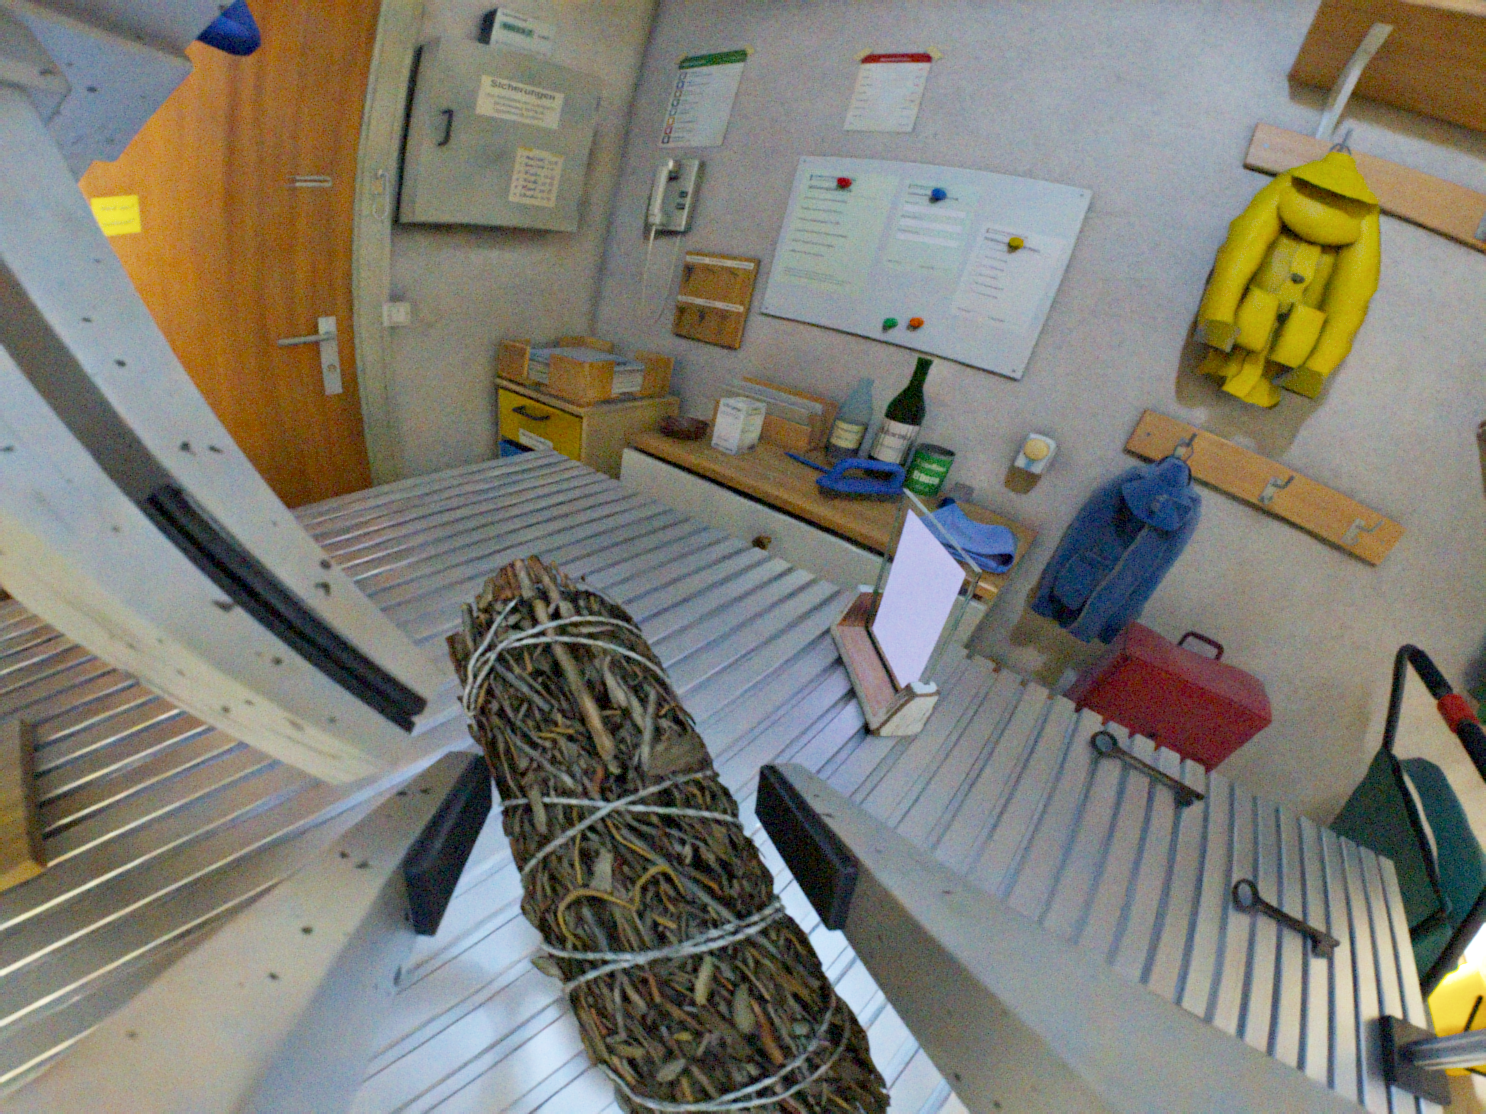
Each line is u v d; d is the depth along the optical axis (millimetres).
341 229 779
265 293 745
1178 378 726
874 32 665
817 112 823
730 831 60
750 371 1215
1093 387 818
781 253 1019
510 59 677
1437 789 429
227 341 739
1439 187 323
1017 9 518
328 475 1084
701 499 994
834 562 881
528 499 659
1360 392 548
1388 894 264
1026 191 707
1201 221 583
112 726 240
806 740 408
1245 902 276
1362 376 536
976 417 969
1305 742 778
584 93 841
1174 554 763
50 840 156
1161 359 729
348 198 745
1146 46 458
